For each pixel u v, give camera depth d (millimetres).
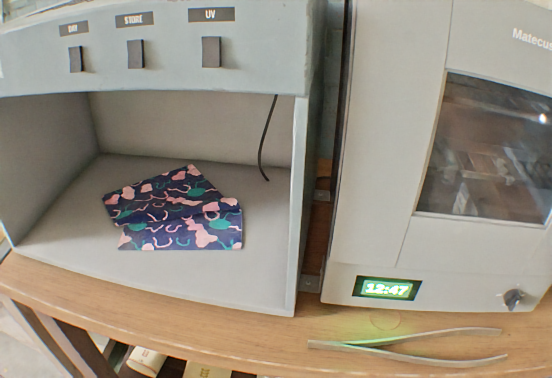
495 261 484
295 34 336
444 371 501
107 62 385
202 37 348
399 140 408
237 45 353
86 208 798
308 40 339
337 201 490
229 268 664
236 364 556
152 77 389
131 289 650
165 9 339
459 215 459
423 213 464
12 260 682
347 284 576
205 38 348
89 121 933
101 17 351
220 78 378
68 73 400
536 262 470
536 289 516
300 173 429
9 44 383
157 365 1161
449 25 318
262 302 602
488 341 535
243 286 630
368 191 456
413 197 448
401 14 324
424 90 367
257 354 550
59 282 647
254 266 669
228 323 599
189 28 349
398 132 402
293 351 555
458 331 550
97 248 693
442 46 333
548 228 430
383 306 595
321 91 706
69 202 816
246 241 722
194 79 383
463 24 313
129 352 1245
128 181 889
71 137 862
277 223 766
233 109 865
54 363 976
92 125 951
